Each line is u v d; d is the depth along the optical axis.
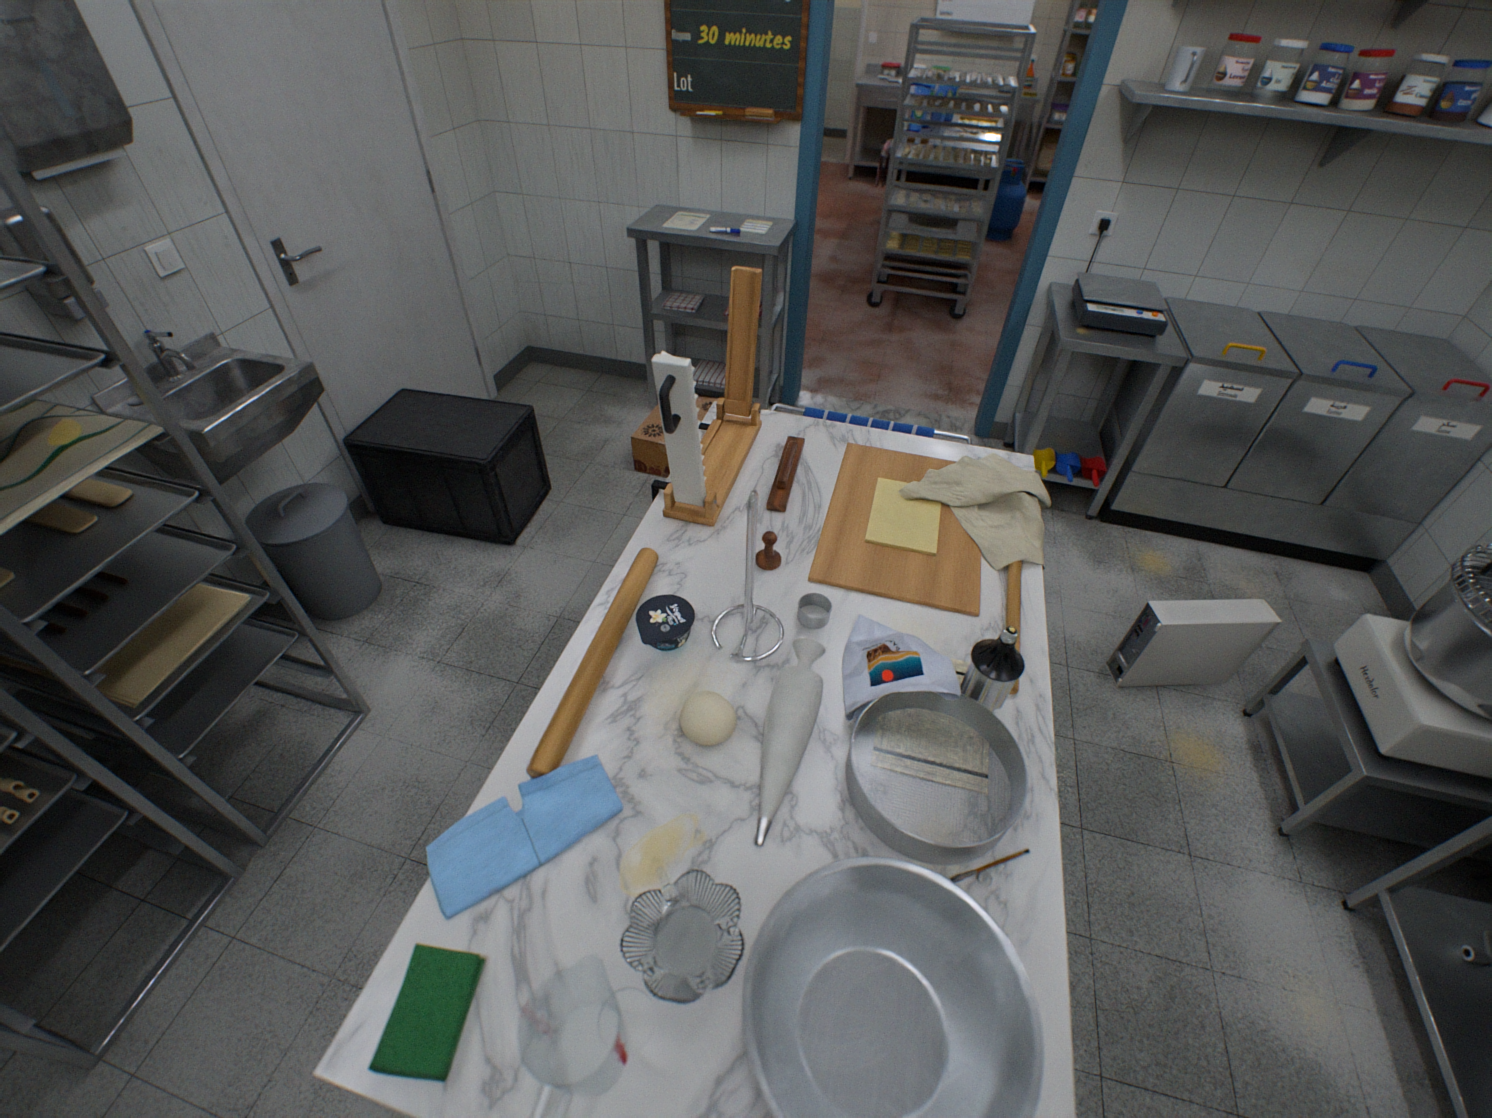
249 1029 1.454
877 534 1.396
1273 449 2.398
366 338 2.555
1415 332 2.484
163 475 1.911
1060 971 0.827
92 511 1.381
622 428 3.265
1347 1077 1.437
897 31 6.280
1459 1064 1.324
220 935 1.591
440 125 2.682
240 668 1.688
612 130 2.787
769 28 2.386
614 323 3.426
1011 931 0.861
